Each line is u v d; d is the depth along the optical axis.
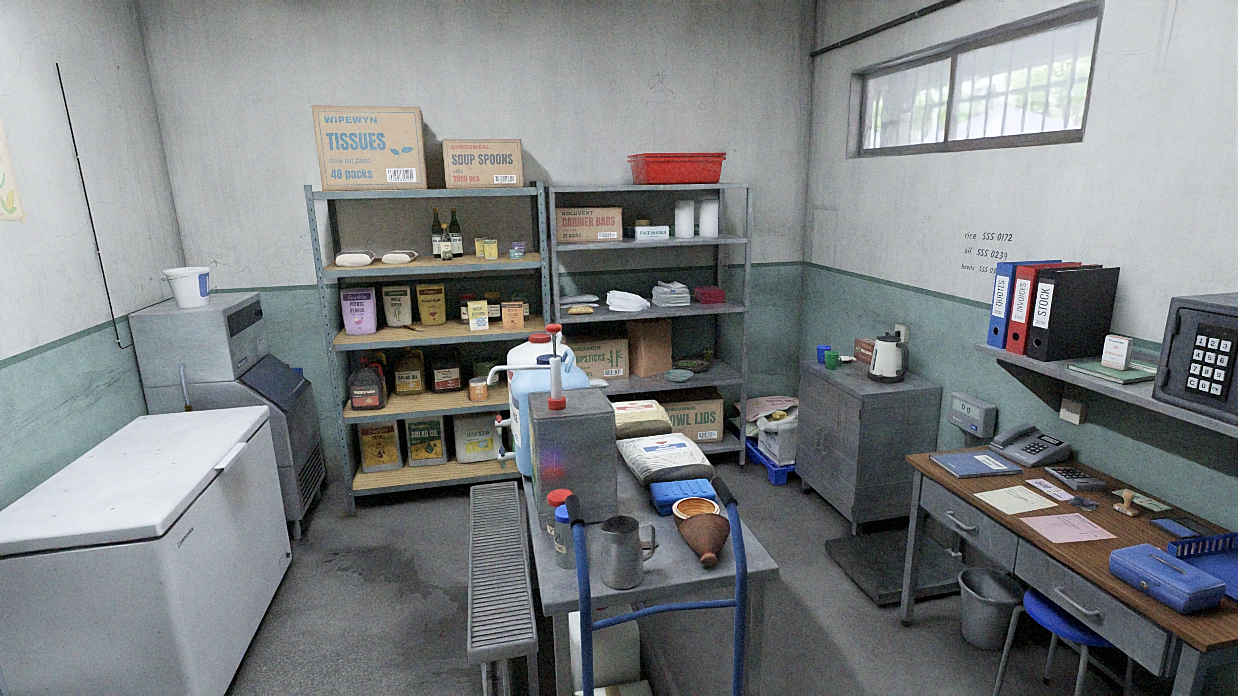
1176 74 2.016
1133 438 2.237
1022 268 2.270
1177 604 1.587
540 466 1.799
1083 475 2.287
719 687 2.361
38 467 2.323
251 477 2.715
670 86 3.959
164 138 3.429
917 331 3.319
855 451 3.157
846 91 3.789
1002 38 2.720
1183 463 2.080
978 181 2.843
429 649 2.582
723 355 4.479
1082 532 1.955
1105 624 1.744
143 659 2.036
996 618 2.460
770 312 4.481
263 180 3.581
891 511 3.270
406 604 2.863
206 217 3.562
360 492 3.621
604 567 1.586
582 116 3.884
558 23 3.730
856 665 2.455
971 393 2.977
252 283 3.694
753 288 4.408
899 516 3.289
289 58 3.470
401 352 3.977
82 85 2.756
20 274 2.304
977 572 2.635
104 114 2.905
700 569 1.654
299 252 3.711
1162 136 2.070
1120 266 2.238
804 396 3.632
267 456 2.923
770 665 2.463
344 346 3.412
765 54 4.043
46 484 2.206
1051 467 2.365
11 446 2.201
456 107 3.714
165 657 2.051
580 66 3.813
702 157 3.672
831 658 2.493
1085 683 2.348
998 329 2.394
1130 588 1.688
